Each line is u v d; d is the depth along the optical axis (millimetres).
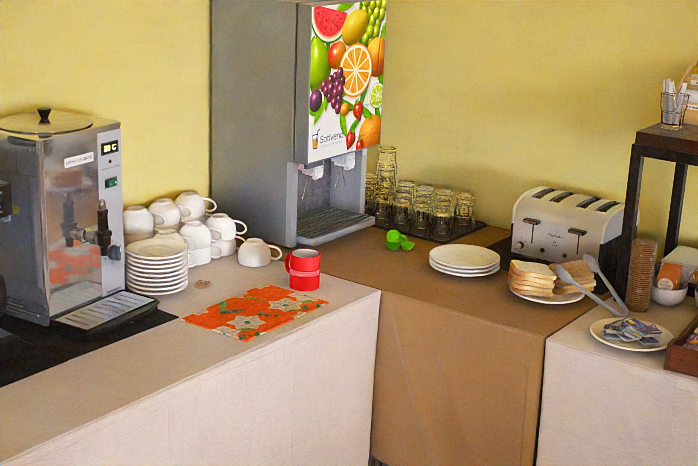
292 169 3115
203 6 3171
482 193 3559
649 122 3167
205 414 2426
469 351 2789
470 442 2851
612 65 3197
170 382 2329
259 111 3141
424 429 2933
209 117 3289
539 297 2873
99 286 2688
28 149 2449
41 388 2279
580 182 3341
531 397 2706
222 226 3106
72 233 2571
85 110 2898
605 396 2575
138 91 3036
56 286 2558
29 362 2392
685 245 3184
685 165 3060
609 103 3228
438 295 2891
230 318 2675
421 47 3576
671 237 3127
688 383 2441
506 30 3378
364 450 3015
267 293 2847
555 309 2826
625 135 3220
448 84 3546
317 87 3044
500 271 3094
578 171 3337
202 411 2416
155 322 2635
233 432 2521
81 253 2610
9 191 2303
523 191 3467
